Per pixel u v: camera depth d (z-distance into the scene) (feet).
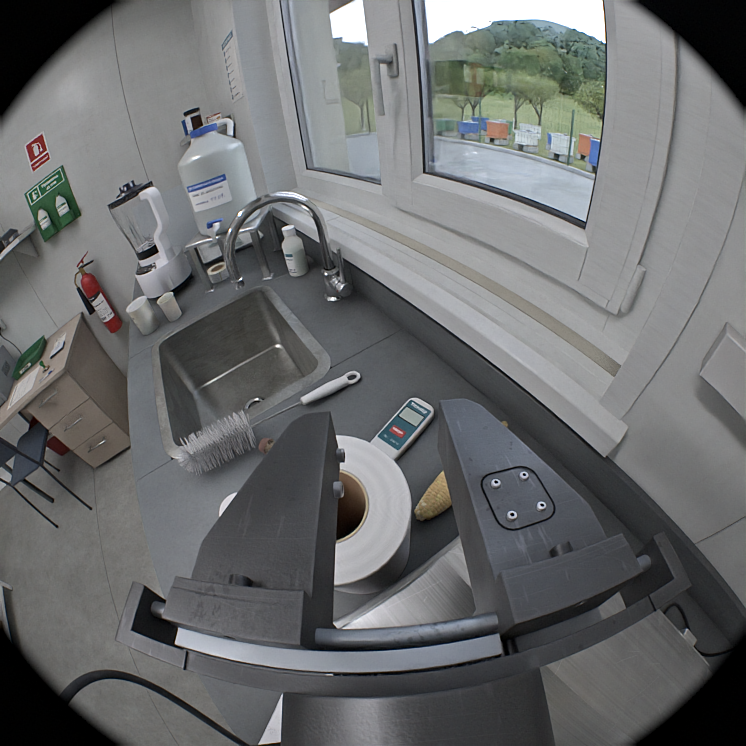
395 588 0.620
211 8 1.641
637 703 0.197
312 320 2.331
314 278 2.750
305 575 0.207
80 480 4.512
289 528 0.247
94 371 4.433
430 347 1.989
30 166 2.104
